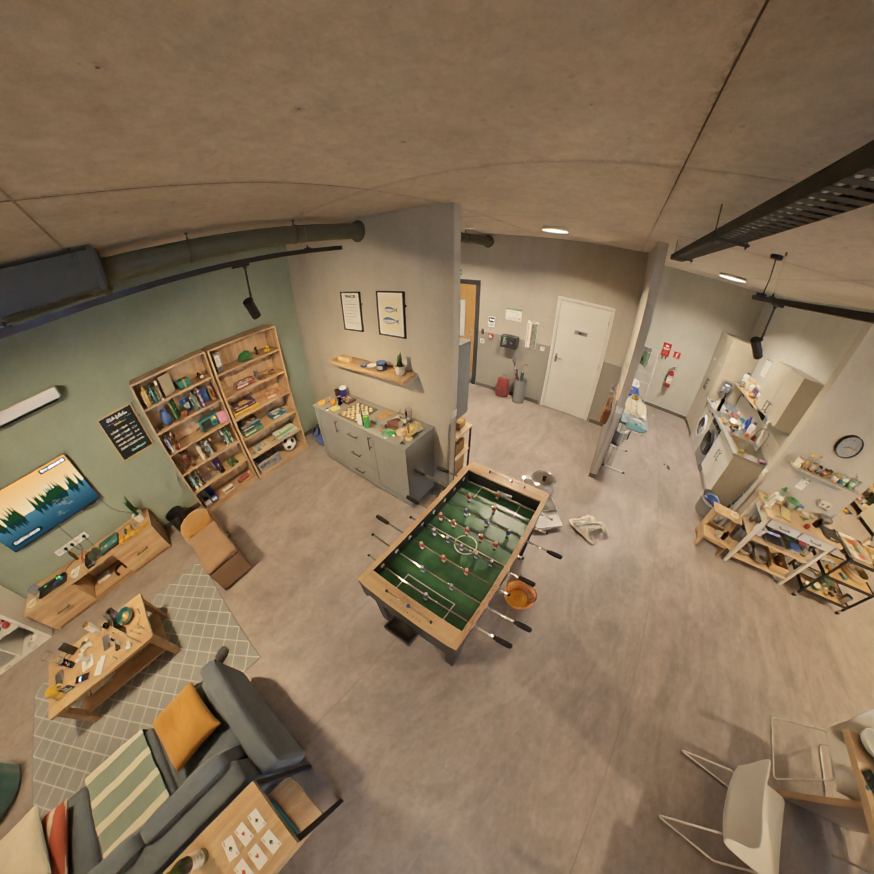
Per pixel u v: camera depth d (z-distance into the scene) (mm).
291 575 2505
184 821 522
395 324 2572
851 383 1080
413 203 1658
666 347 4437
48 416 1404
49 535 1535
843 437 1236
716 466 2911
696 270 2929
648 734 1202
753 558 2039
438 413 2869
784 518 1646
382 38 222
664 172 565
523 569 2573
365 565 2651
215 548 2249
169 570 2333
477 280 4583
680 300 3842
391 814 989
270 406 3696
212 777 687
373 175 964
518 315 4515
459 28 206
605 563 2519
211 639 1839
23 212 304
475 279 4606
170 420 2390
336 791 1079
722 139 311
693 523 2750
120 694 1235
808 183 222
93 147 254
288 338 3551
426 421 3038
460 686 1731
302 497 3378
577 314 3897
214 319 2594
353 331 2996
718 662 1458
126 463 2190
